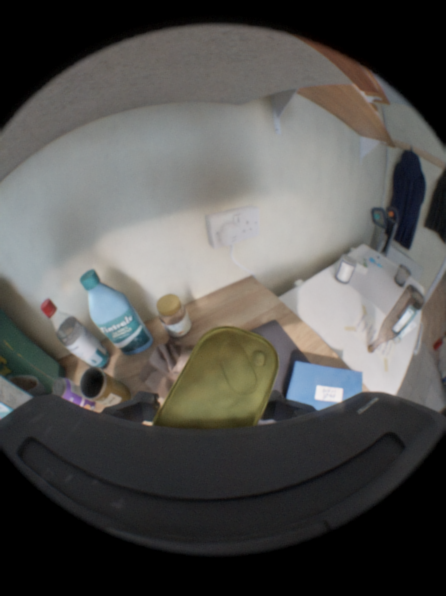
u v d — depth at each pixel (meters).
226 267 0.524
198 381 0.096
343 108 0.196
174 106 0.187
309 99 0.227
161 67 0.054
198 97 0.171
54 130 0.080
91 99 0.065
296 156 0.380
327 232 0.702
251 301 0.506
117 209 0.283
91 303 0.276
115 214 0.286
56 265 0.263
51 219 0.206
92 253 0.304
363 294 0.530
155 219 0.339
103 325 0.305
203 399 0.089
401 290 0.496
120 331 0.335
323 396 0.227
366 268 0.593
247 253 0.531
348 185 0.578
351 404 0.053
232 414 0.083
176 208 0.347
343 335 0.426
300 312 0.523
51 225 0.213
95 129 0.149
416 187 0.458
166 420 0.079
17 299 0.218
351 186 0.595
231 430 0.054
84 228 0.264
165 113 0.193
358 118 0.213
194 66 0.064
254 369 0.099
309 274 0.836
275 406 0.088
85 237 0.276
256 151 0.331
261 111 0.250
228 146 0.299
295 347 0.373
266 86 0.120
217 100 0.193
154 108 0.175
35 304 0.262
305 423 0.051
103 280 0.353
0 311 0.147
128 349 0.379
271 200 0.449
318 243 0.712
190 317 0.486
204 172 0.321
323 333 0.449
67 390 0.214
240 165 0.343
